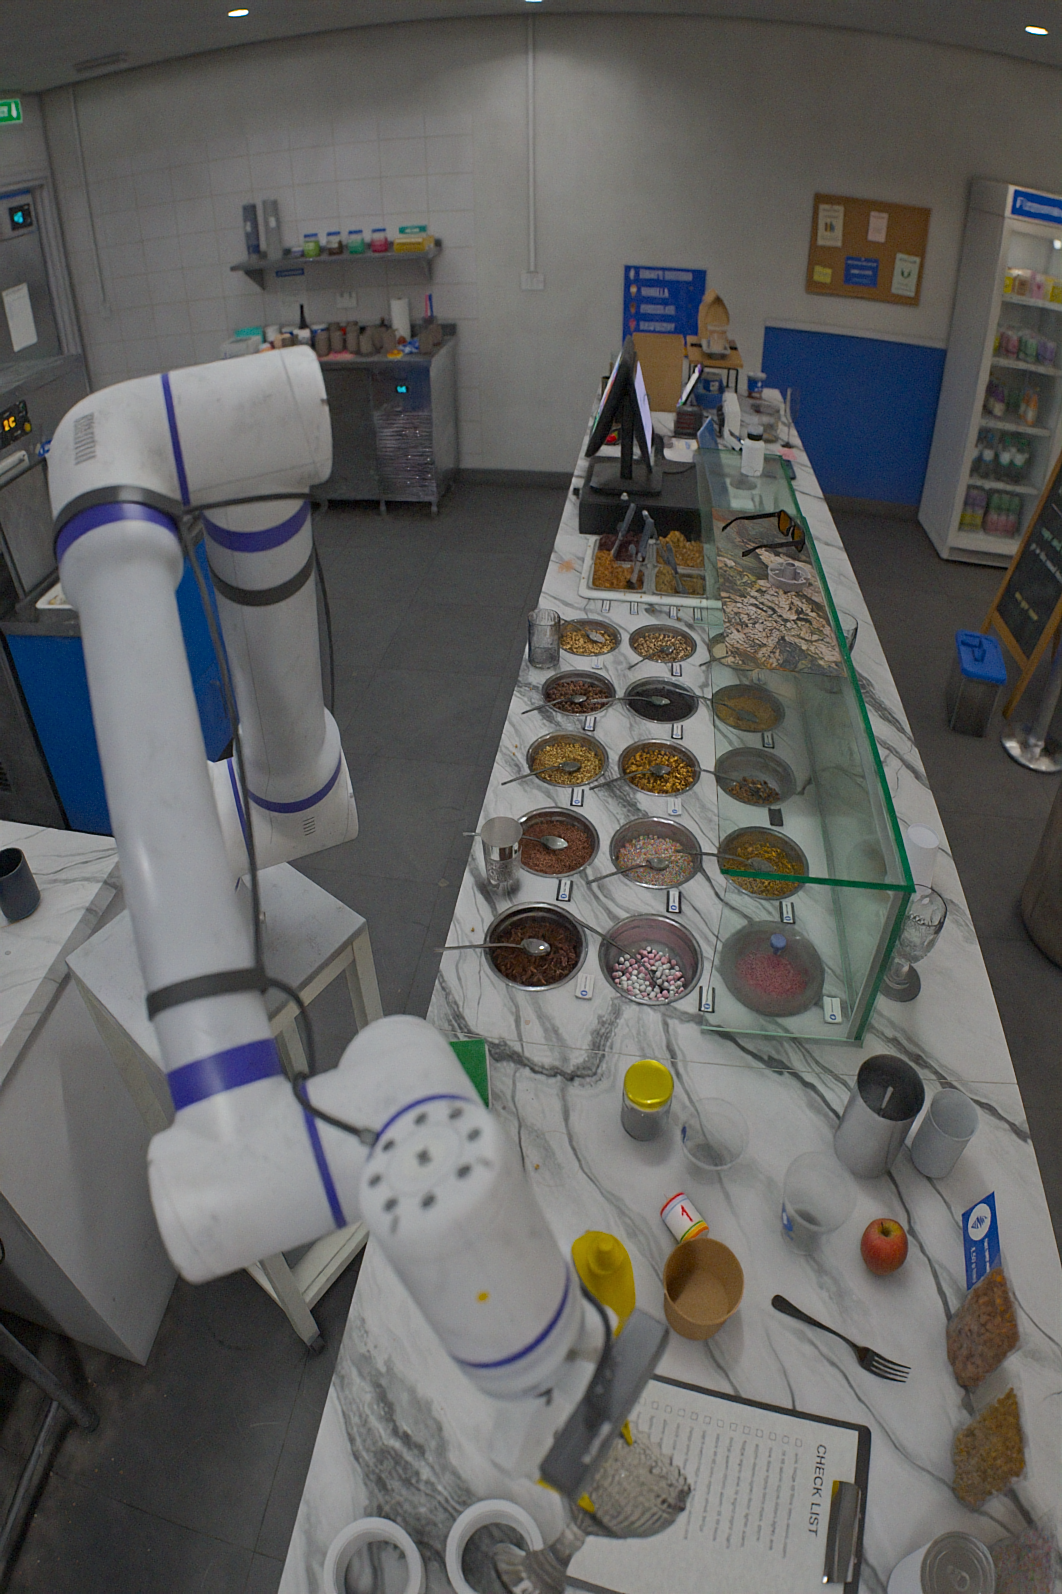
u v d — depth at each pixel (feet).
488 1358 1.549
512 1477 1.668
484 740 11.055
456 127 14.176
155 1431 4.989
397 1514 2.465
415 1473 2.572
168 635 2.098
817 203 13.875
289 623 2.930
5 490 7.287
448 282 15.867
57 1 7.690
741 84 13.007
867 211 13.780
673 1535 2.392
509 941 4.520
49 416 8.121
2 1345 4.064
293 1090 1.800
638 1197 3.376
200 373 2.253
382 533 16.227
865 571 14.941
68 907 4.617
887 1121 3.131
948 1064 3.776
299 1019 7.778
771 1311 2.981
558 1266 1.641
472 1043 3.858
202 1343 5.499
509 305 15.962
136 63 13.548
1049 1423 2.520
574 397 16.809
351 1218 1.812
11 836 5.084
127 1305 5.139
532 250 15.252
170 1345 5.464
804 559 5.686
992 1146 3.428
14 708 8.260
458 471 18.044
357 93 13.999
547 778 5.539
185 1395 5.202
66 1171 4.508
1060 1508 2.289
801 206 14.006
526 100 13.746
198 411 2.214
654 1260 3.167
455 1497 2.514
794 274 14.720
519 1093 3.770
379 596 14.186
